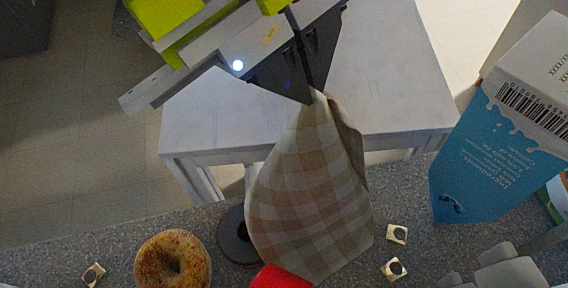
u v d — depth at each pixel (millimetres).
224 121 516
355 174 370
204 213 483
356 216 423
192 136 506
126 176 1547
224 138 502
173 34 174
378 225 464
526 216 463
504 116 268
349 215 412
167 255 428
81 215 1465
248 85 549
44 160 1606
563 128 239
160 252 426
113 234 473
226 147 495
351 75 550
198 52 183
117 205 1481
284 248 421
